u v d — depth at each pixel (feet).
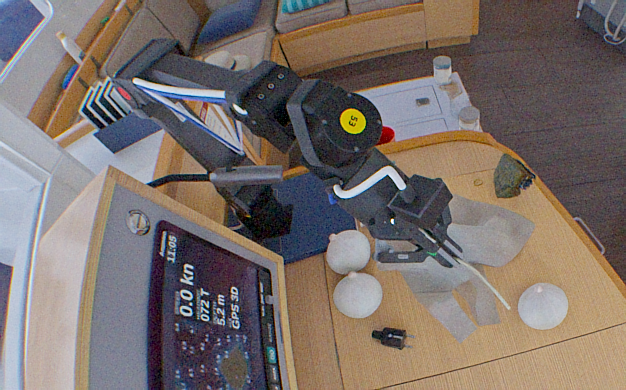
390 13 5.504
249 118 0.934
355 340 2.109
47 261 0.988
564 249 2.305
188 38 4.652
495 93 6.160
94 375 0.812
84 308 0.817
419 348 2.100
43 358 0.825
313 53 5.859
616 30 6.435
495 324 2.148
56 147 1.297
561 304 1.923
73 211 0.998
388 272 2.242
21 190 1.267
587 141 5.822
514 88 6.219
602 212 5.362
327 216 2.305
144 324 1.062
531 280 2.236
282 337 1.876
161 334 1.093
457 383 2.041
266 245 2.240
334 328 2.129
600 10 6.487
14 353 0.936
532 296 1.954
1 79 1.806
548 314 1.907
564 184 5.509
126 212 1.060
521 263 2.270
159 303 1.121
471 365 2.075
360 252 2.039
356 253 2.023
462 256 1.461
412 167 2.496
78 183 1.455
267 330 1.733
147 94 0.959
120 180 1.029
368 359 2.075
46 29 2.220
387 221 1.260
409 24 5.868
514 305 2.185
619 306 2.191
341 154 0.930
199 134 1.461
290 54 5.692
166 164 1.631
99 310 0.884
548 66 6.487
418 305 2.179
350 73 6.382
